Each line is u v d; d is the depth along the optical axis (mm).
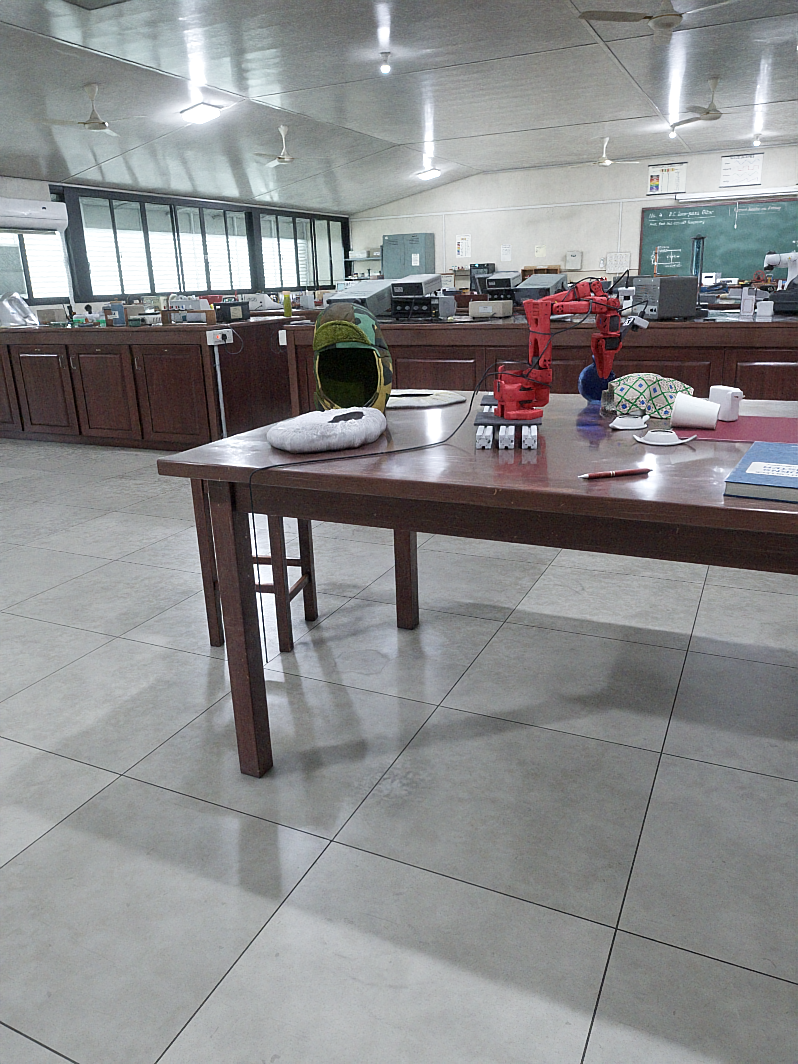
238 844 1661
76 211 9731
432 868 1574
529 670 2349
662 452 1520
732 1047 1187
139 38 5993
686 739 1975
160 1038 1234
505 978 1320
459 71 7305
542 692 2223
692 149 12525
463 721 2092
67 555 3521
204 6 5361
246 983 1328
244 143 9545
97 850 1657
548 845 1625
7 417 6252
